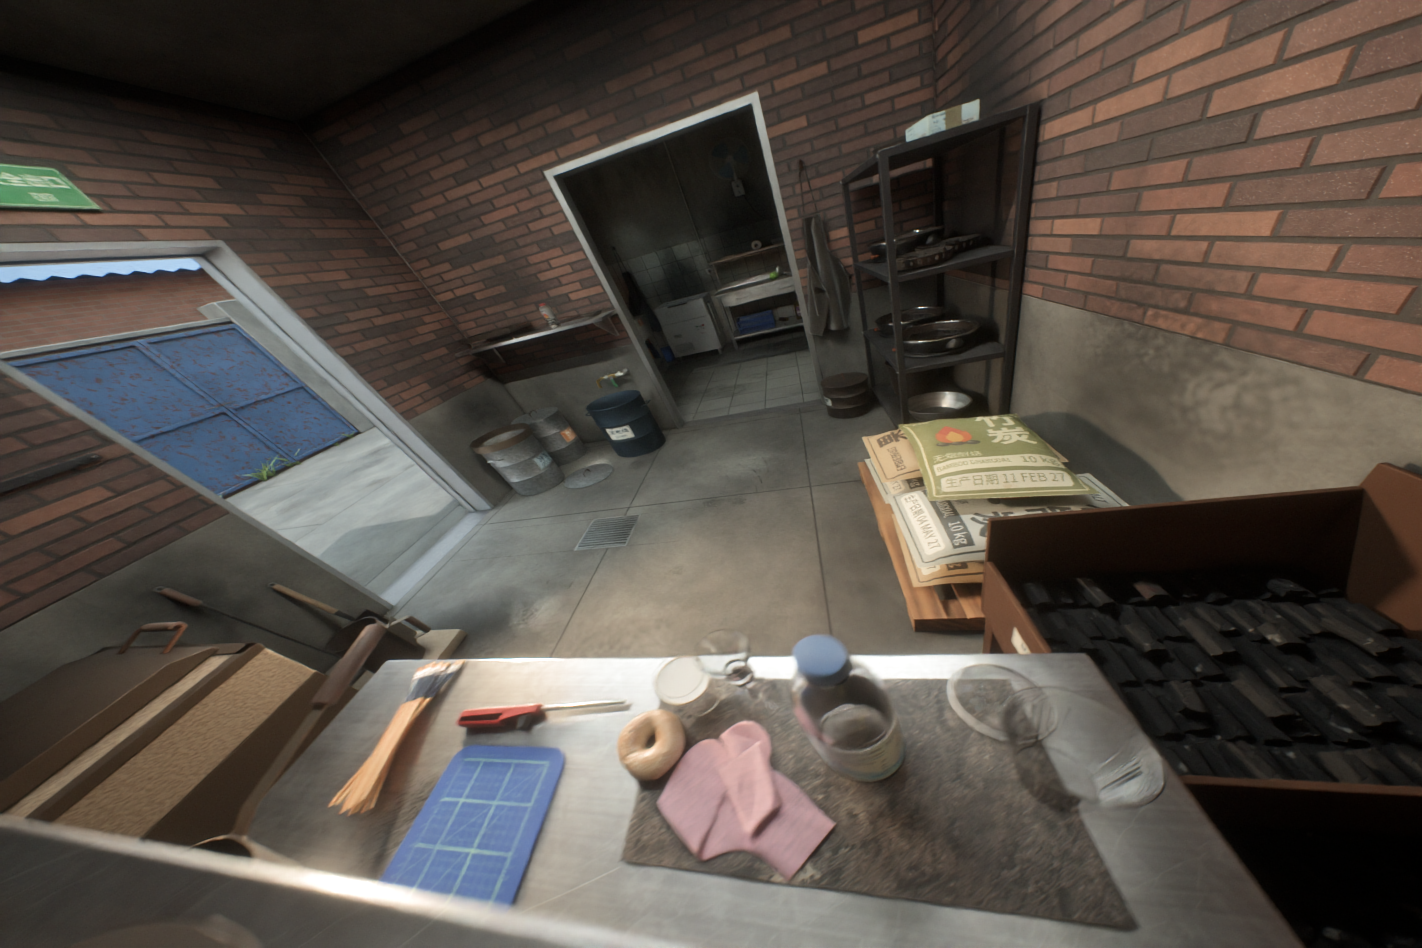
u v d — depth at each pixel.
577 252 2.581
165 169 1.735
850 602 1.483
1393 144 0.584
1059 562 0.885
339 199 2.415
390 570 2.526
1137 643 0.729
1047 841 0.371
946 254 1.594
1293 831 0.532
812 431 2.761
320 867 0.504
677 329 5.223
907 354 1.990
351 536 3.137
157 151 1.725
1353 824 0.502
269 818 0.576
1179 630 0.750
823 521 1.916
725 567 1.807
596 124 2.143
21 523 1.249
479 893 0.440
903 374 1.882
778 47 1.884
